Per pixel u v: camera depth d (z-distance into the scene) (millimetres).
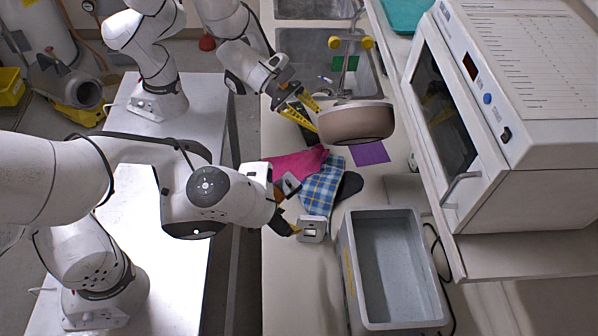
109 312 900
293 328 951
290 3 2228
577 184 507
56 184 443
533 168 469
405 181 1228
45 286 970
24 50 2531
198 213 605
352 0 1938
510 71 510
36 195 428
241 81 1098
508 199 526
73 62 2867
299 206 1172
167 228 640
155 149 624
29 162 422
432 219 1165
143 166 1220
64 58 2774
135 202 1137
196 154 683
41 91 2394
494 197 519
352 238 902
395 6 1036
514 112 463
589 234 626
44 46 2604
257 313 1839
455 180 521
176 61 2988
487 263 586
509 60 525
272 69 1031
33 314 927
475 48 544
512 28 577
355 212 958
